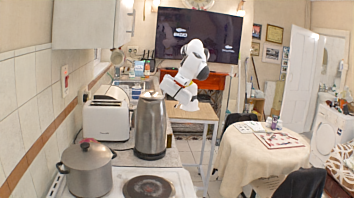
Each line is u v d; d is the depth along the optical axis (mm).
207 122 1933
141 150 1055
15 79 529
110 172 792
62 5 753
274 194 1330
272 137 1765
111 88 1645
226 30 2935
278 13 3504
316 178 1257
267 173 1423
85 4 770
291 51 3296
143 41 2956
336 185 1929
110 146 1152
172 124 3525
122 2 850
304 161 1471
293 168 1430
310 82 3656
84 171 696
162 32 2848
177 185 895
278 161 1418
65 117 1044
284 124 3715
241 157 1547
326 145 2507
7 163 473
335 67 3993
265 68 3783
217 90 3568
